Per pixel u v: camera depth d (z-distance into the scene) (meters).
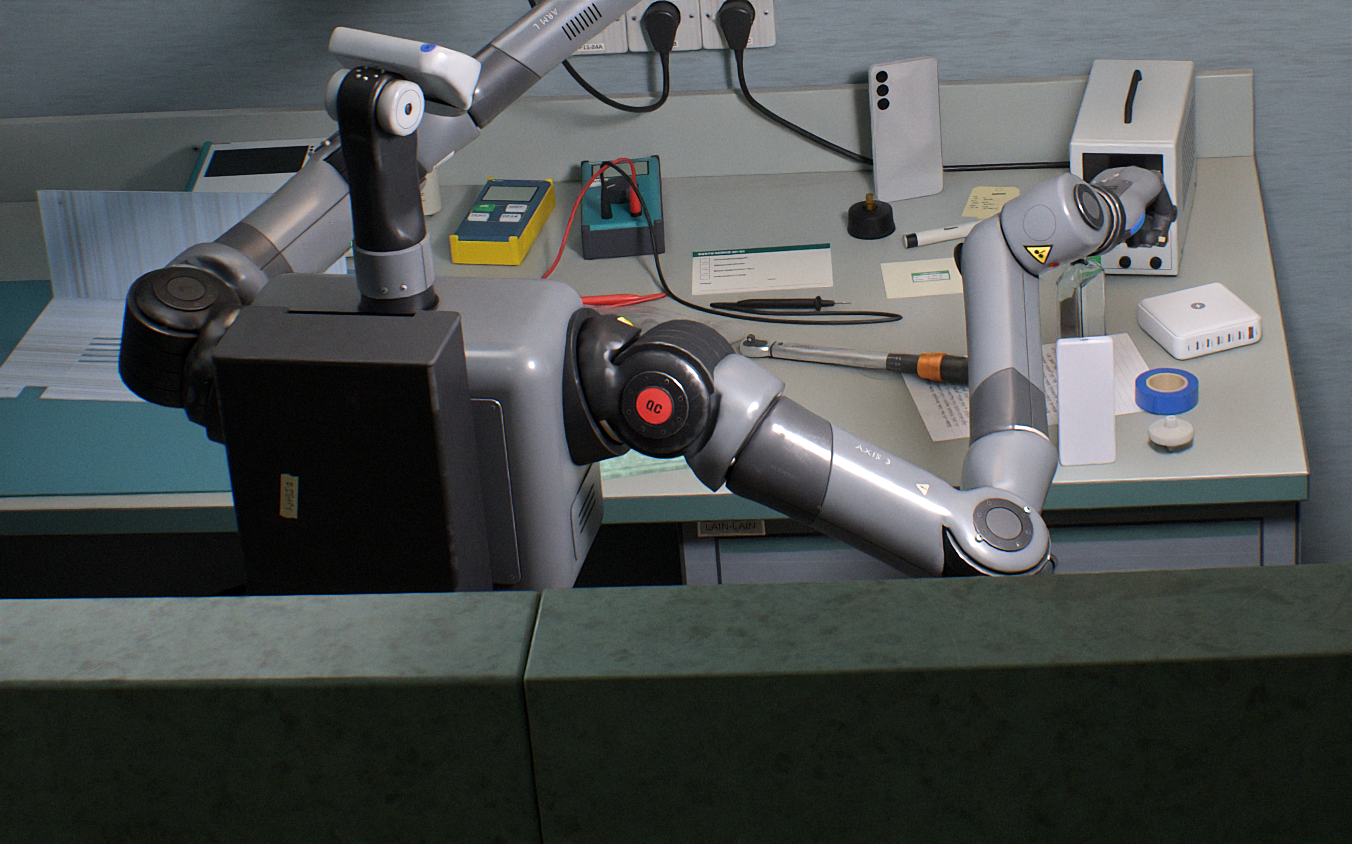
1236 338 3.508
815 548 3.369
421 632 0.800
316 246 3.104
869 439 3.393
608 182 3.852
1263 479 3.281
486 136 3.980
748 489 2.873
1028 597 0.798
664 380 2.854
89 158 4.014
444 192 3.993
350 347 2.715
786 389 3.499
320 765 0.792
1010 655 0.776
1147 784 0.783
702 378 2.860
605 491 3.330
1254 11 3.906
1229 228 3.777
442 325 2.742
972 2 3.917
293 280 2.962
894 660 0.777
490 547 2.879
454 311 2.763
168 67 3.994
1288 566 0.803
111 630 0.807
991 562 2.844
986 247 3.096
